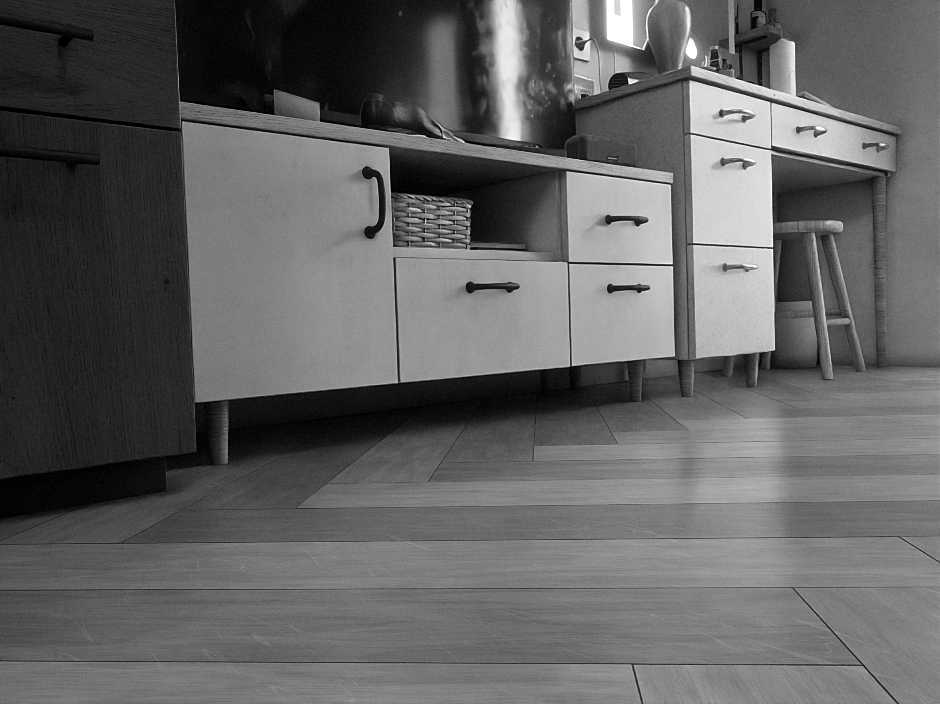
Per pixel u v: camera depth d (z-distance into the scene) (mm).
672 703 429
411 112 1441
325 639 531
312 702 444
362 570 675
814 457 1104
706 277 1874
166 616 583
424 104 1636
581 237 1627
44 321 879
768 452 1152
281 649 517
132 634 551
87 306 907
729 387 2099
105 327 919
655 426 1445
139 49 941
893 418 1445
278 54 1427
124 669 495
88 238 907
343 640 528
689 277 1851
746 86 1954
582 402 1866
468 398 2000
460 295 1424
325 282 1250
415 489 984
